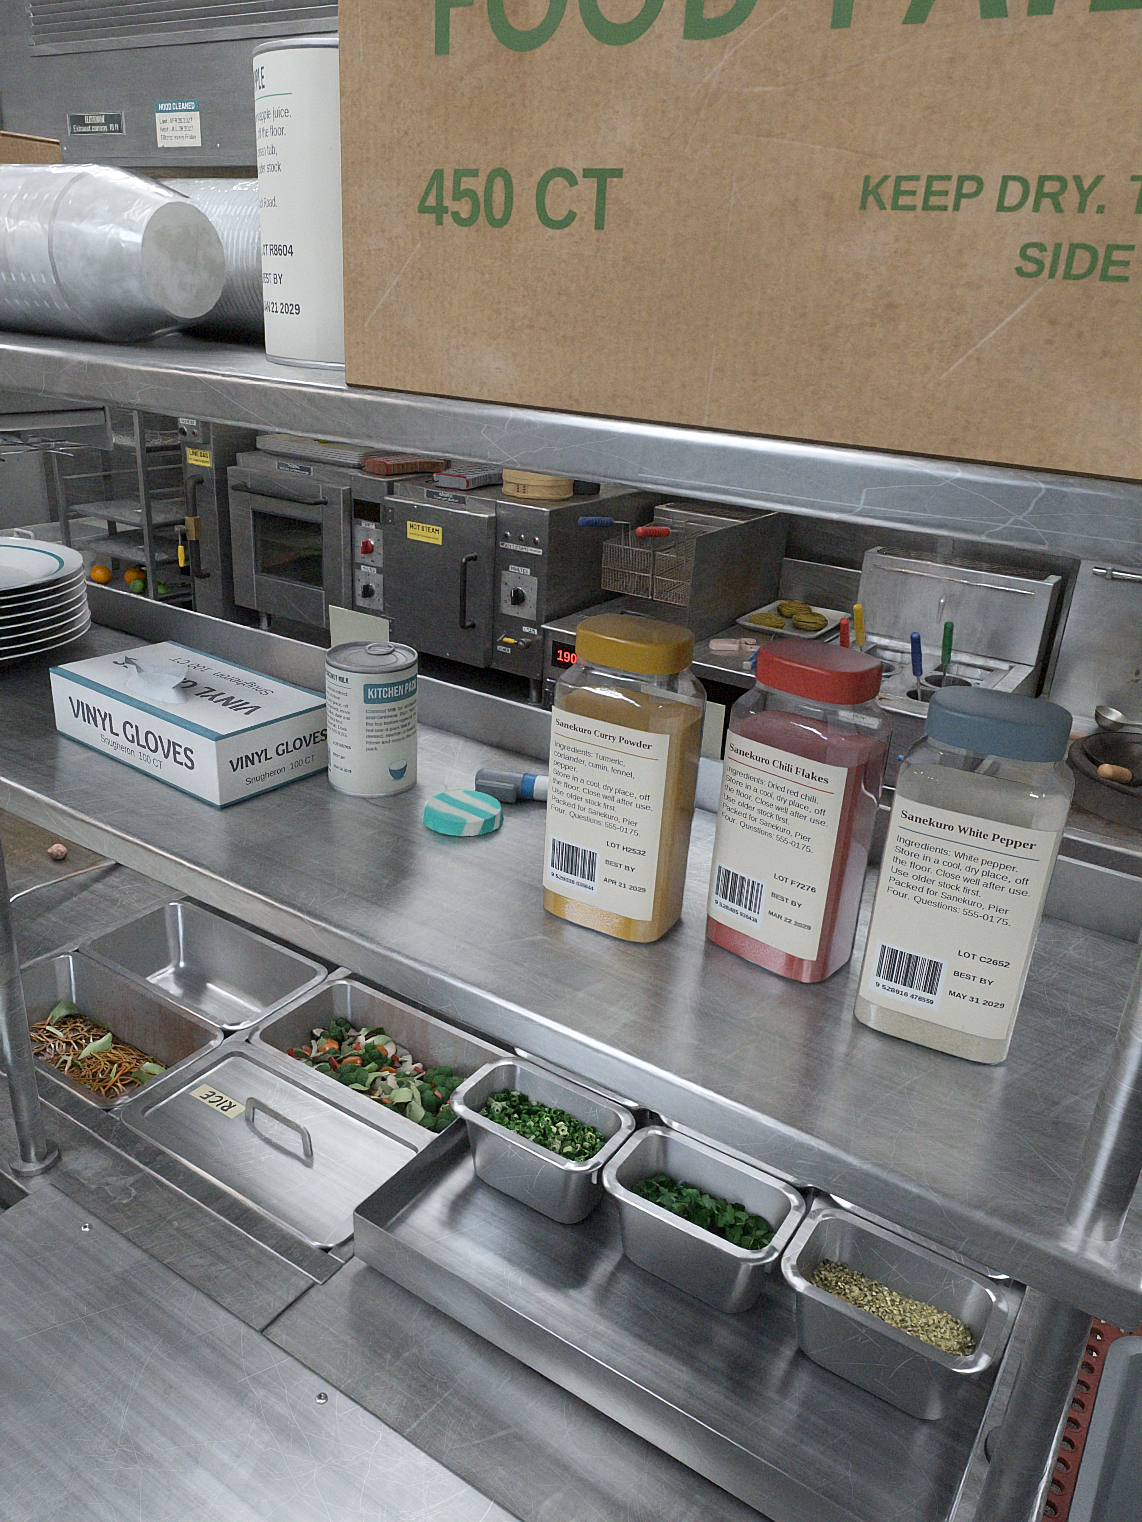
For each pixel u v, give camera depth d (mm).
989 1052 635
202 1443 573
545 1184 1082
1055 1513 1797
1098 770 2287
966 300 423
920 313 433
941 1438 919
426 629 3404
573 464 533
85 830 867
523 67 492
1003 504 433
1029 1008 695
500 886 799
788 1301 1037
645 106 468
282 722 915
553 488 3184
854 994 698
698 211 469
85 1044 1446
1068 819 2460
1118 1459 1242
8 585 1177
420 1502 551
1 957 1057
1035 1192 548
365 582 3551
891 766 2715
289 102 654
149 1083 1276
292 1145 1203
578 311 512
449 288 547
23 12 2940
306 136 655
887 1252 981
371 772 914
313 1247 1077
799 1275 937
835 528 3433
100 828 855
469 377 555
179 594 4374
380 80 534
